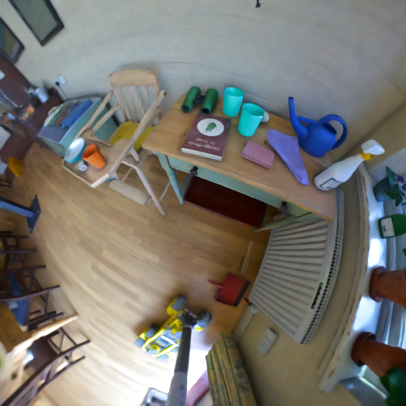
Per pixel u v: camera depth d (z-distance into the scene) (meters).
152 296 0.919
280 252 0.713
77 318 0.751
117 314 0.837
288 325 0.339
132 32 0.275
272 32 0.189
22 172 1.391
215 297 0.900
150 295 0.921
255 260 1.014
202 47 0.337
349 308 0.177
